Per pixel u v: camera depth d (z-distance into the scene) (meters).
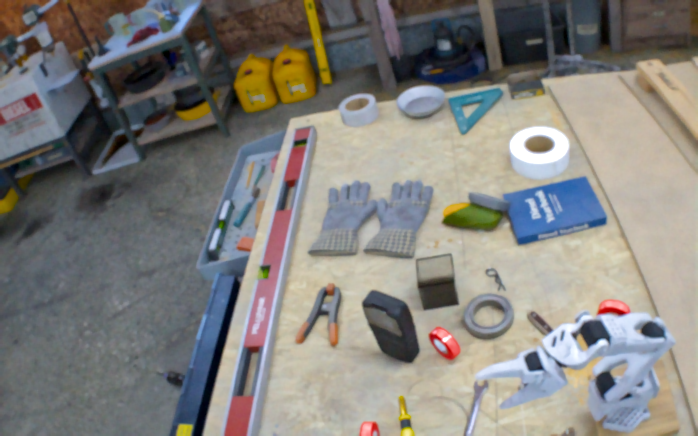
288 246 1.372
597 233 1.158
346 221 1.382
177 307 2.769
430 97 1.710
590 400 0.818
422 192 1.419
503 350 1.026
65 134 3.855
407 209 1.351
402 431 0.940
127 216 3.521
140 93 3.737
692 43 3.261
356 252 1.313
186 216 3.321
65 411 2.436
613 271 1.072
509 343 1.033
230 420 1.043
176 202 3.464
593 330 0.651
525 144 1.371
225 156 3.692
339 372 1.098
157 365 2.516
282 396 1.090
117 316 2.843
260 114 3.980
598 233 1.157
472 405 0.956
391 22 3.318
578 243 1.155
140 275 3.039
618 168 1.264
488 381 0.988
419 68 3.722
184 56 3.710
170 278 2.947
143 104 4.358
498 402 0.950
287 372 1.131
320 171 1.603
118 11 3.887
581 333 0.671
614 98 1.468
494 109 1.598
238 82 3.877
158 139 3.897
